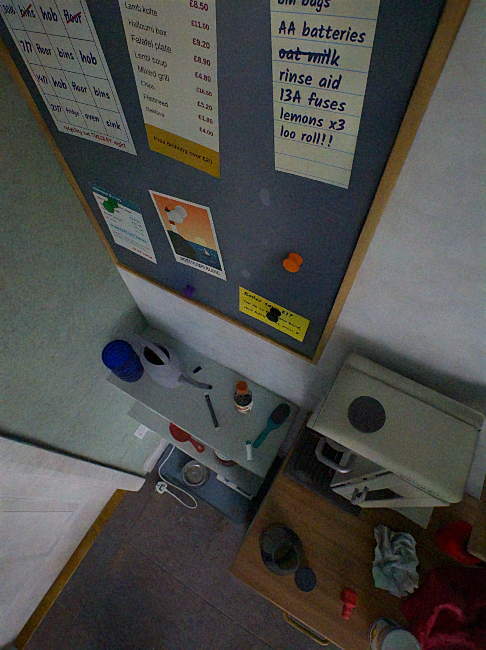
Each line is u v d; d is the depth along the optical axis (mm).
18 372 678
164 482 1615
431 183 273
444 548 684
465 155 243
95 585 1433
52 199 579
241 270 512
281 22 227
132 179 470
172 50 285
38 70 388
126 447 1313
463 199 269
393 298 404
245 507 1569
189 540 1511
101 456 1159
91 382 921
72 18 307
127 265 734
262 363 808
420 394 453
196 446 1113
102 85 358
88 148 465
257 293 541
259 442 867
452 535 671
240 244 461
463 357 420
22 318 631
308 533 753
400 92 225
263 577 715
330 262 397
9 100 450
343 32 214
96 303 801
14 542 1053
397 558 694
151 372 885
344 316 485
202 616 1372
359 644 652
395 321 435
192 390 951
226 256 503
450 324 387
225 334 783
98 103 383
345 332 517
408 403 447
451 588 668
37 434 811
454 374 457
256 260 472
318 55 232
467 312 360
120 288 857
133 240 621
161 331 1044
